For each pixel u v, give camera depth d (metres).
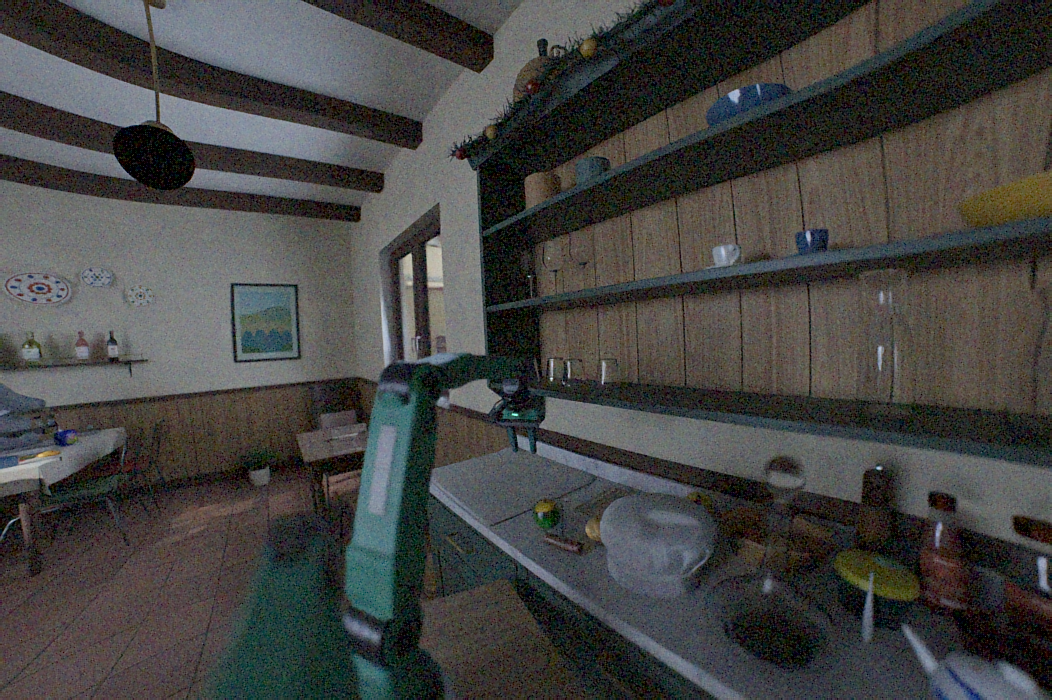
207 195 2.802
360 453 2.106
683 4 0.548
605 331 1.167
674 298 0.962
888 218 0.573
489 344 1.287
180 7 1.242
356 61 1.648
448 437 2.243
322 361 3.988
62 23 1.244
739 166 0.729
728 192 0.813
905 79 0.426
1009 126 0.458
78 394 2.589
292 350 3.769
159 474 2.841
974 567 0.490
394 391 0.459
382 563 0.392
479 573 0.988
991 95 0.468
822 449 0.696
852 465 0.648
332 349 4.061
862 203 0.596
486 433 1.856
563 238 1.290
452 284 2.046
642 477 1.048
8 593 1.731
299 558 0.152
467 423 2.018
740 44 0.655
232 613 1.525
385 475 0.432
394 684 0.368
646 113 0.941
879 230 0.579
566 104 0.901
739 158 0.691
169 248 2.998
